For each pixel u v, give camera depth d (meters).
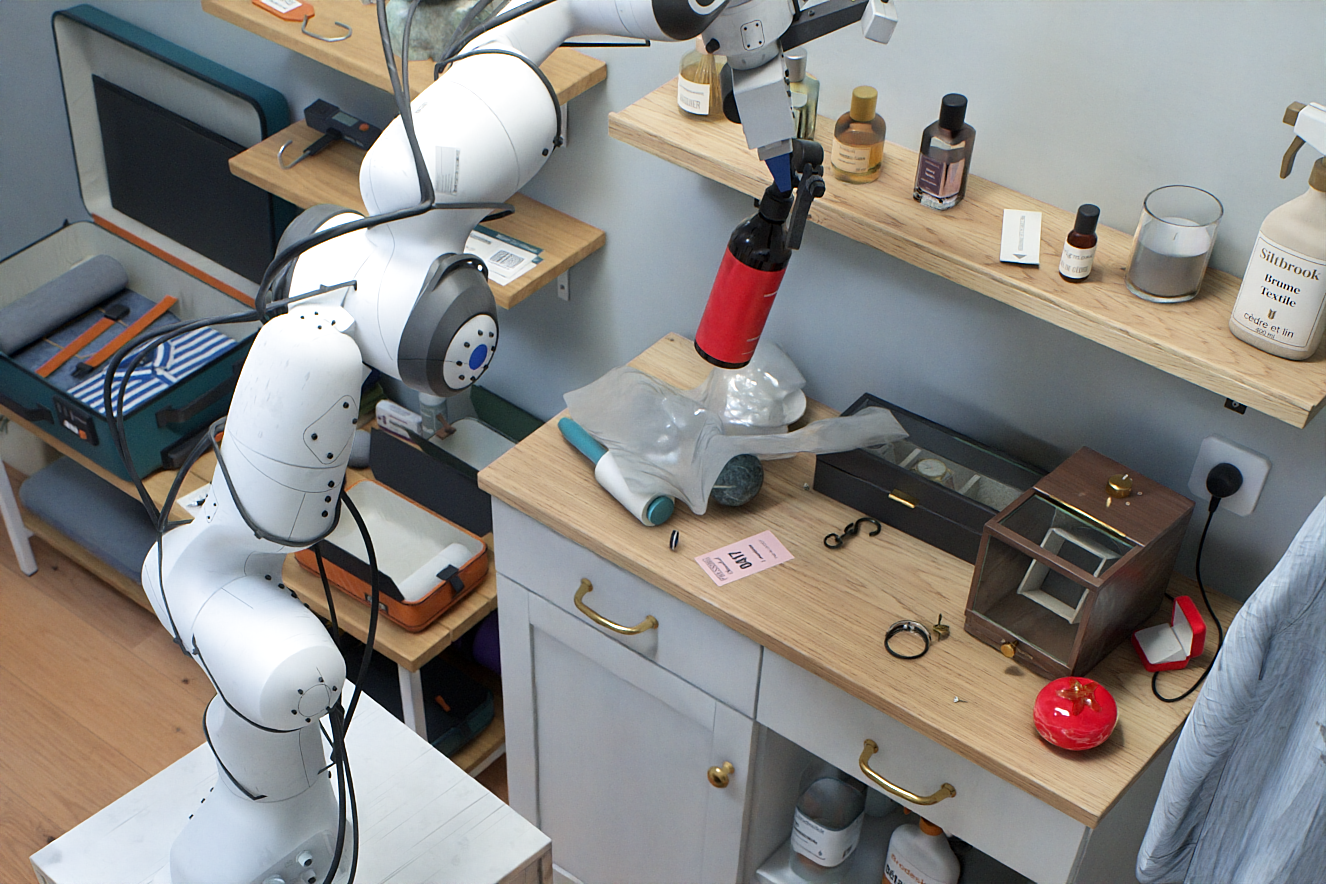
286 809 1.764
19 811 3.118
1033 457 2.184
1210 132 1.778
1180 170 1.824
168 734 3.228
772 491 2.236
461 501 2.676
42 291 3.015
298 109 2.730
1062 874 2.002
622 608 2.258
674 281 2.414
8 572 3.516
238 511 1.515
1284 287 1.710
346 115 2.591
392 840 1.901
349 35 2.300
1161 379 1.993
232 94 2.693
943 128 1.882
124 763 3.185
